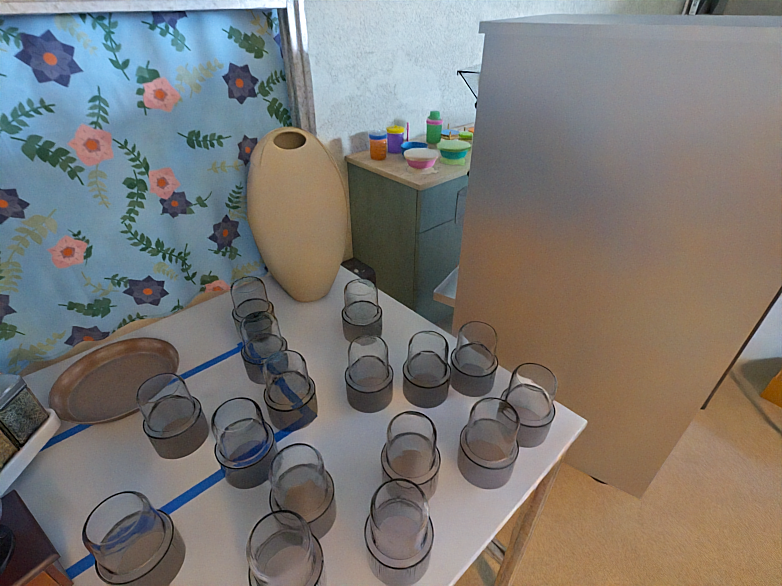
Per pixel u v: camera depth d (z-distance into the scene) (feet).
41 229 2.355
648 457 3.751
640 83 2.471
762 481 4.559
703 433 5.064
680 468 4.691
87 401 2.376
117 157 2.435
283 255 2.775
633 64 2.445
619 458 3.938
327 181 2.691
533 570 3.868
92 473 2.036
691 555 3.962
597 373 3.612
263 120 2.947
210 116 2.723
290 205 2.601
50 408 2.236
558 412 2.314
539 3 6.865
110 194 2.489
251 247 3.295
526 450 2.122
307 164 2.570
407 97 5.900
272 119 2.980
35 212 2.302
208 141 2.773
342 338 2.830
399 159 5.447
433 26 5.662
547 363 3.854
